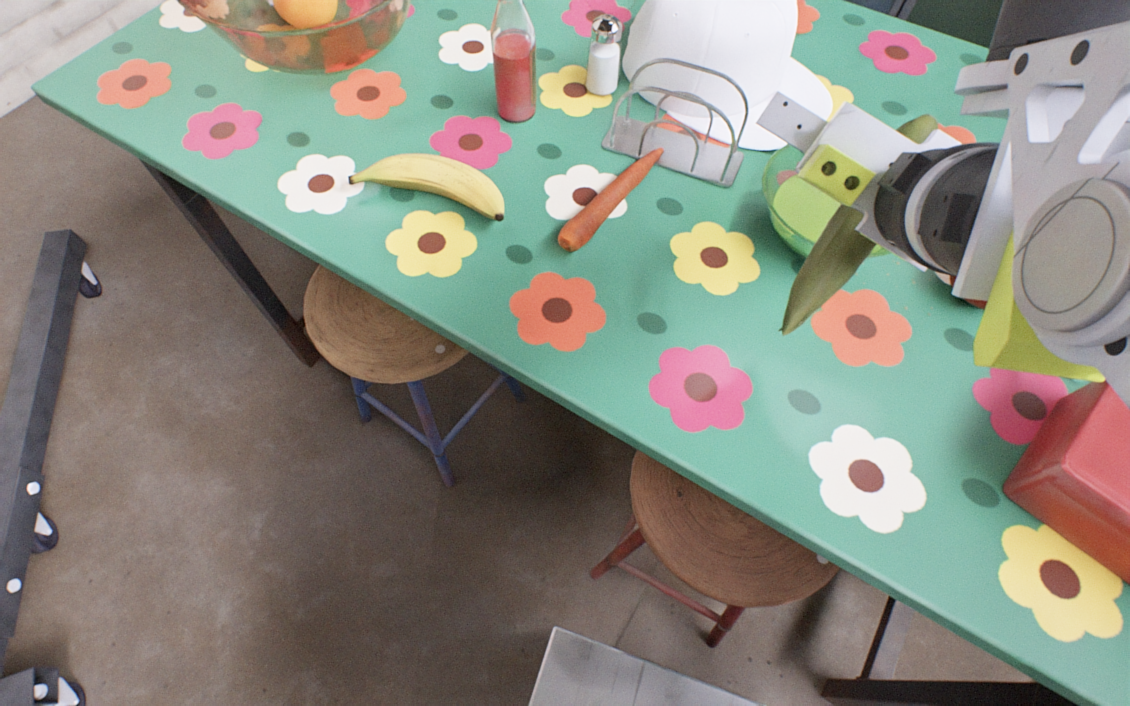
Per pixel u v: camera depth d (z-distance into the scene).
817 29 0.779
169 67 0.743
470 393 1.352
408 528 1.210
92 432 1.307
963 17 1.545
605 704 0.416
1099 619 0.445
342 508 1.229
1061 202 0.167
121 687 1.076
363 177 0.627
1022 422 0.520
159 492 1.244
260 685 1.077
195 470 1.267
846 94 0.720
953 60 0.750
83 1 1.808
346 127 0.693
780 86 0.713
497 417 1.325
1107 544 0.446
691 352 0.553
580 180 0.654
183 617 1.131
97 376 1.372
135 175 1.668
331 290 0.933
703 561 0.741
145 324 1.438
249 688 1.075
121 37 0.771
